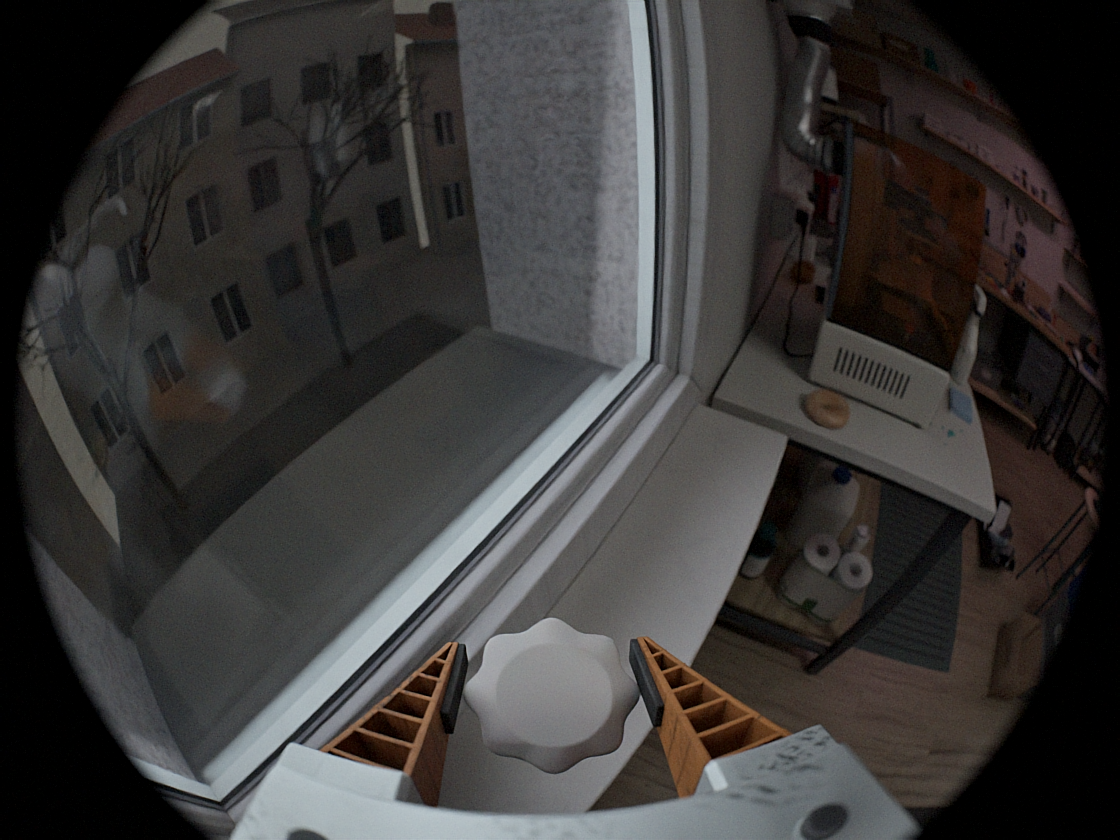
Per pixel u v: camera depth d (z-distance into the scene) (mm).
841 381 637
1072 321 918
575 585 425
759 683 1026
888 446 553
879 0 661
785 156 850
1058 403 1161
